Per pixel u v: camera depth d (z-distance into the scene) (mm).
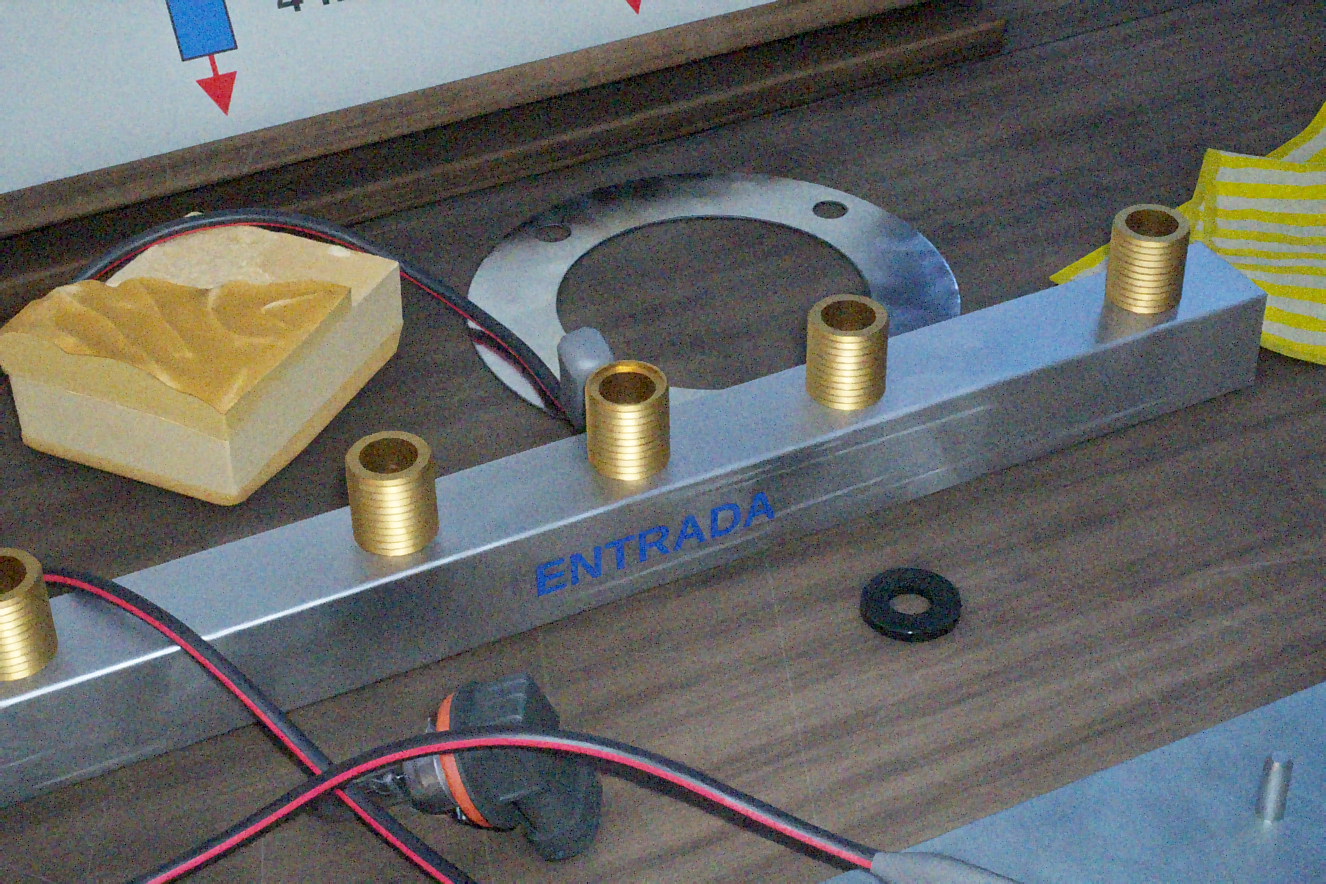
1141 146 754
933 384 603
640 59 743
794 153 753
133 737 537
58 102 690
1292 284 677
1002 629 574
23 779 529
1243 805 510
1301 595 582
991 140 758
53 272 685
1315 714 532
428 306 688
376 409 649
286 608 538
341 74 721
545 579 568
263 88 712
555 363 662
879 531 604
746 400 598
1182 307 628
